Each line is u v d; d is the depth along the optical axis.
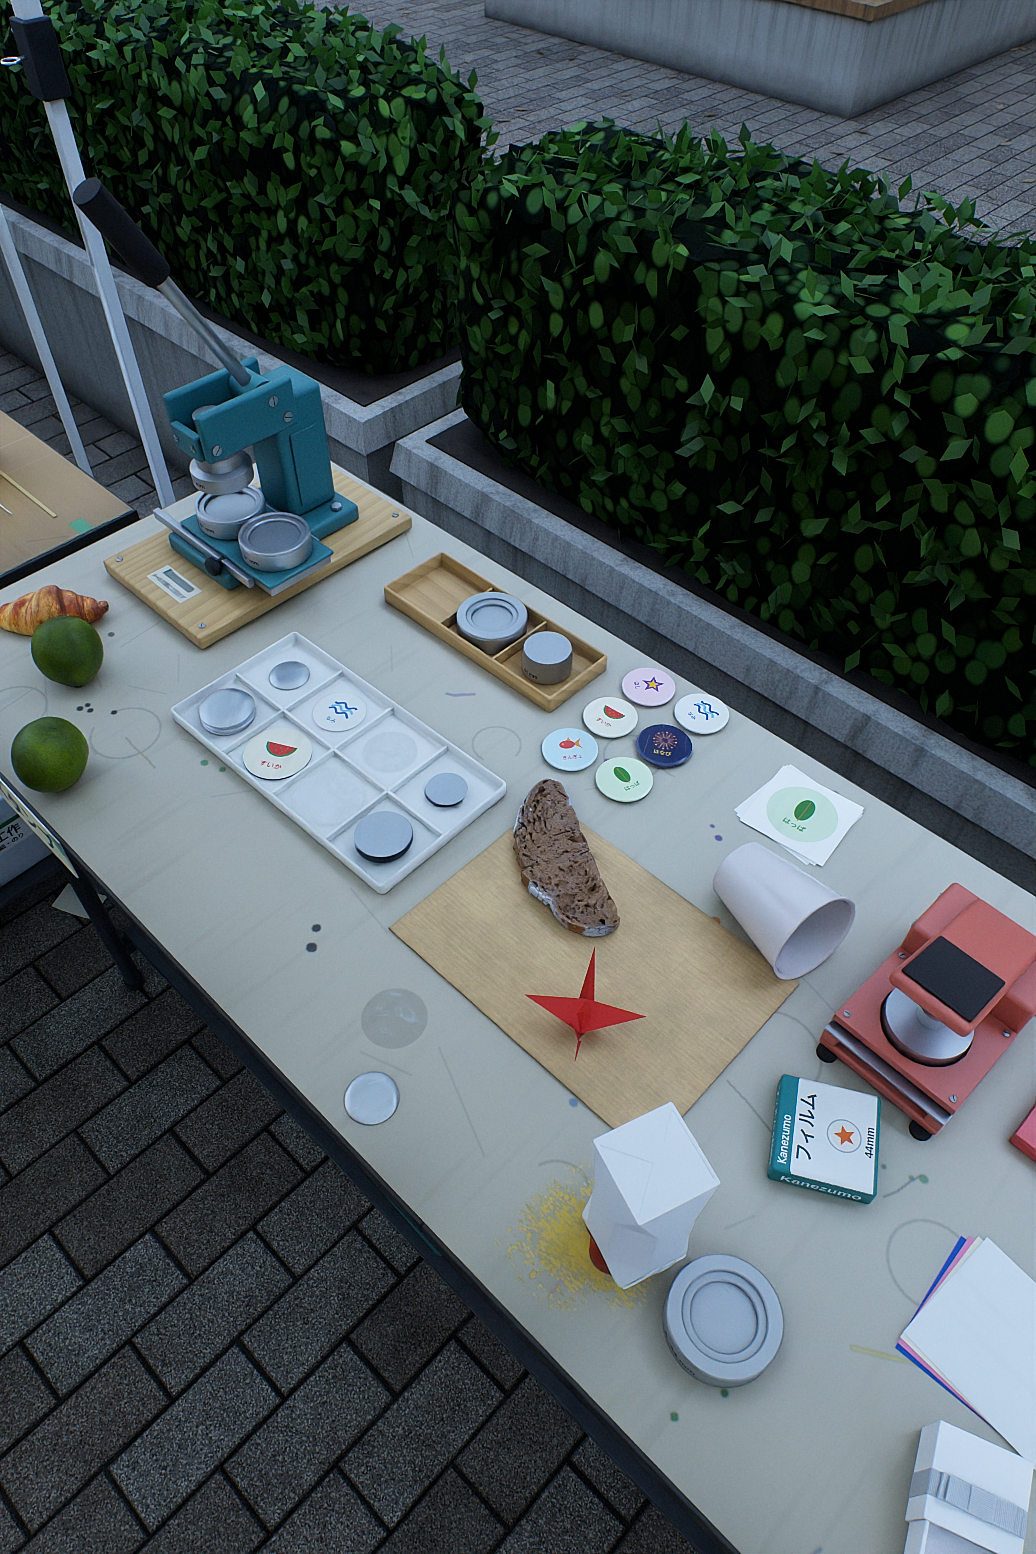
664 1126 0.647
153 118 1.957
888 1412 0.687
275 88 1.724
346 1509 1.221
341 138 1.688
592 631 1.189
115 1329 1.344
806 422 1.318
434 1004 0.881
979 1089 0.835
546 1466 1.251
